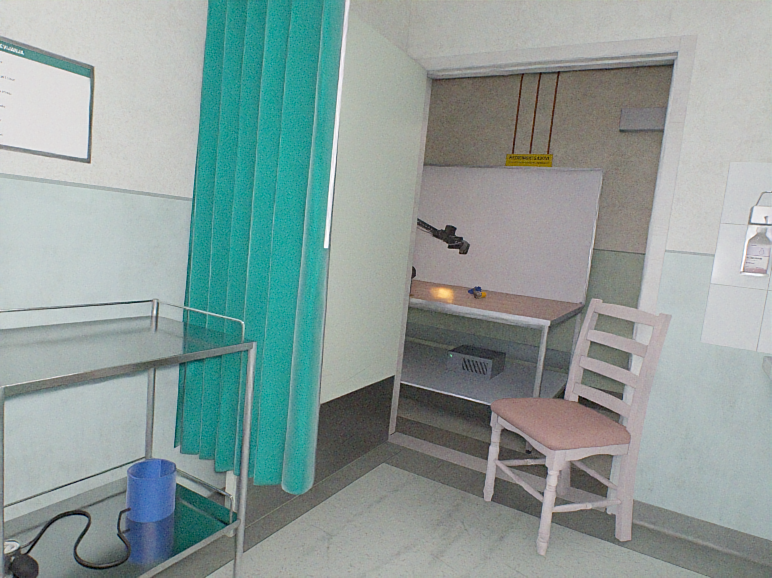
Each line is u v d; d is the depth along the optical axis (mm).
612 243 4092
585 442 1968
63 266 1403
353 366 2486
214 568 1724
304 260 1452
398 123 2529
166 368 1743
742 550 2099
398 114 2517
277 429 1562
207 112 1594
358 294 2432
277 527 1999
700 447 2165
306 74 1444
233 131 1577
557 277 4081
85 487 1548
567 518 2283
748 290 2047
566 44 2361
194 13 1638
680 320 2182
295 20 1400
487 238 4345
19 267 1308
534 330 4439
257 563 1773
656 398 2242
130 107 1502
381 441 2863
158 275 1665
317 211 1422
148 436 1602
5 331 1198
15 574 1103
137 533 1295
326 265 1492
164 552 1233
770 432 2037
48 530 1266
